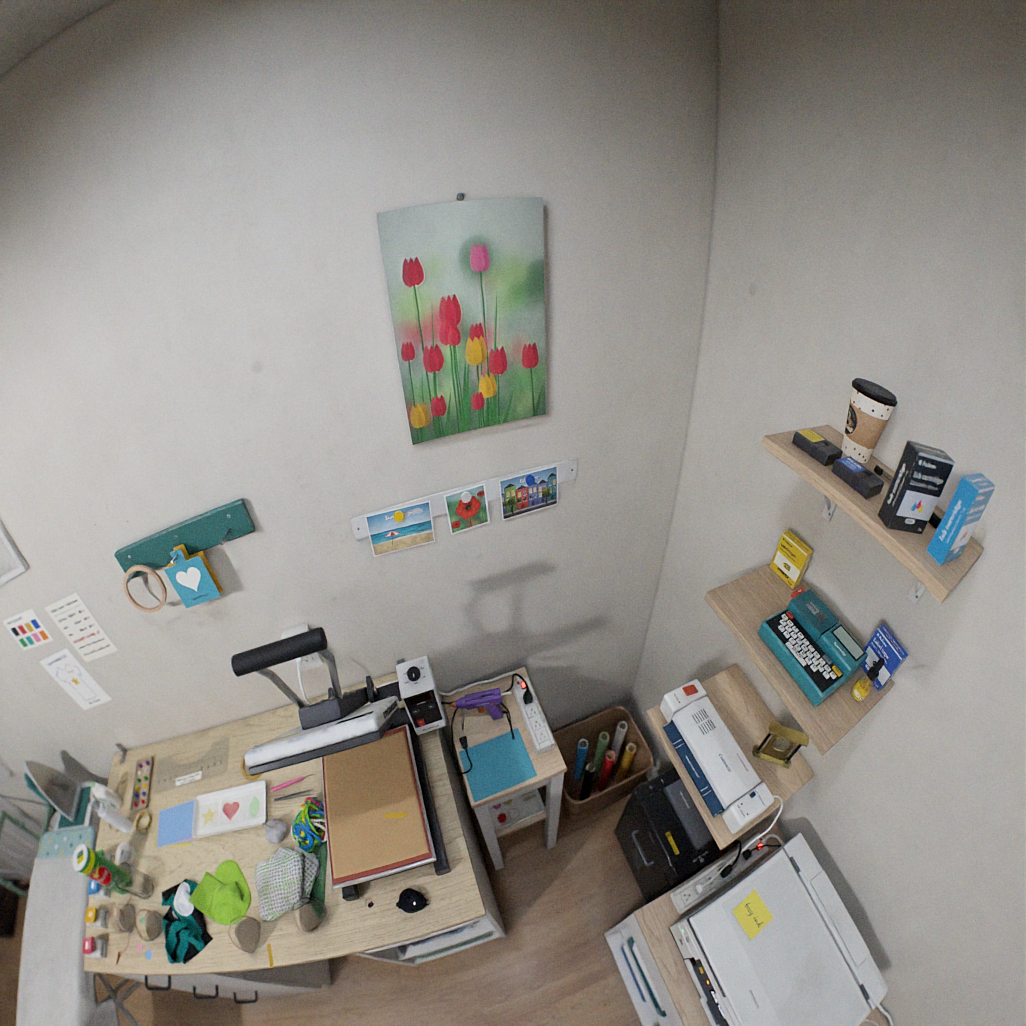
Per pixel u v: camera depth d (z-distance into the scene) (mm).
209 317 528
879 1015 503
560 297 739
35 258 302
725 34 428
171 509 676
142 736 956
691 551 1168
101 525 614
